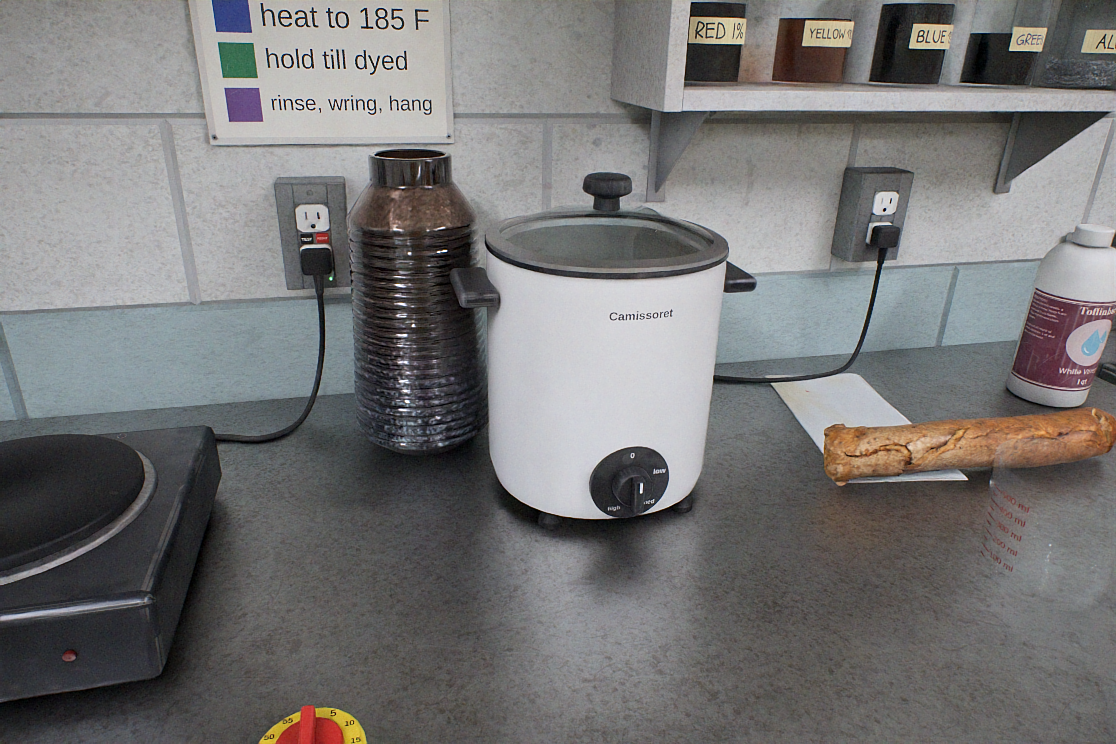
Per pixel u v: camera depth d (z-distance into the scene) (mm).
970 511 718
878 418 888
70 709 487
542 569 626
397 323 711
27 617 467
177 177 805
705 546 659
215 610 573
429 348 722
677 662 535
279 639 547
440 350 728
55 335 837
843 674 528
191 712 487
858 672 530
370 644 544
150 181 799
